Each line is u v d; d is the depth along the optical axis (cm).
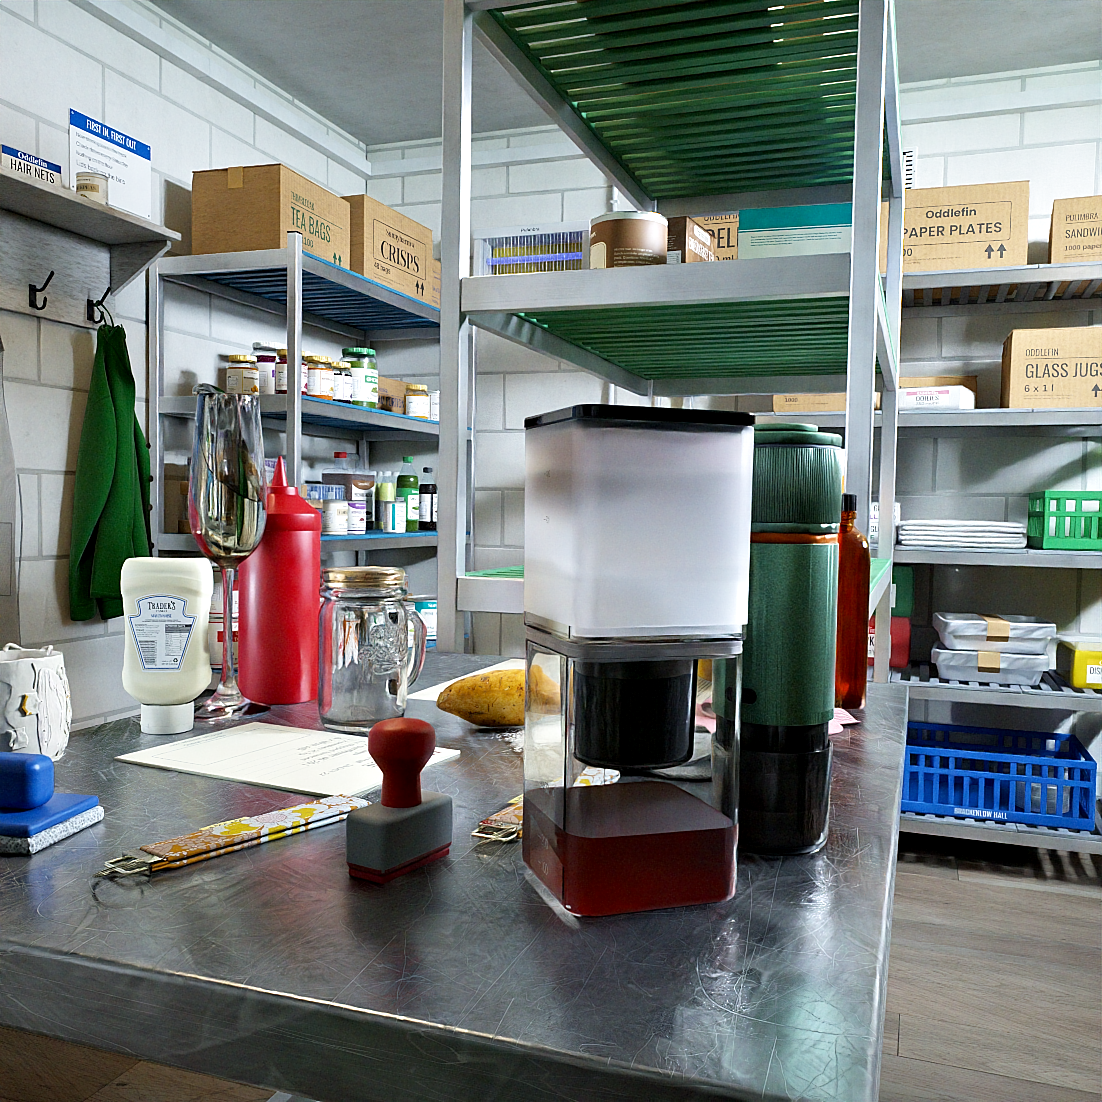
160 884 52.2
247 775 72.4
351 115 383.8
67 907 49.1
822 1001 40.9
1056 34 310.6
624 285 129.7
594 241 173.5
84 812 61.0
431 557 412.0
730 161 205.2
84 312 277.3
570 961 44.1
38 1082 187.4
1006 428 336.9
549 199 390.1
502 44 150.0
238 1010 41.2
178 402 298.6
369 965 43.4
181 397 298.2
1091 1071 197.3
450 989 41.3
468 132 137.9
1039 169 334.1
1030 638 301.8
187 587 85.3
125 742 82.7
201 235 301.5
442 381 138.3
